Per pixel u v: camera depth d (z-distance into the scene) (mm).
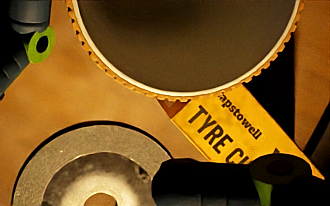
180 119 427
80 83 463
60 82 461
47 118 465
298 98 491
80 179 475
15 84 457
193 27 430
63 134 467
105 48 364
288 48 482
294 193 187
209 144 433
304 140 498
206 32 417
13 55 294
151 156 481
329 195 183
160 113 477
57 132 468
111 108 470
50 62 457
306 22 480
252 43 377
